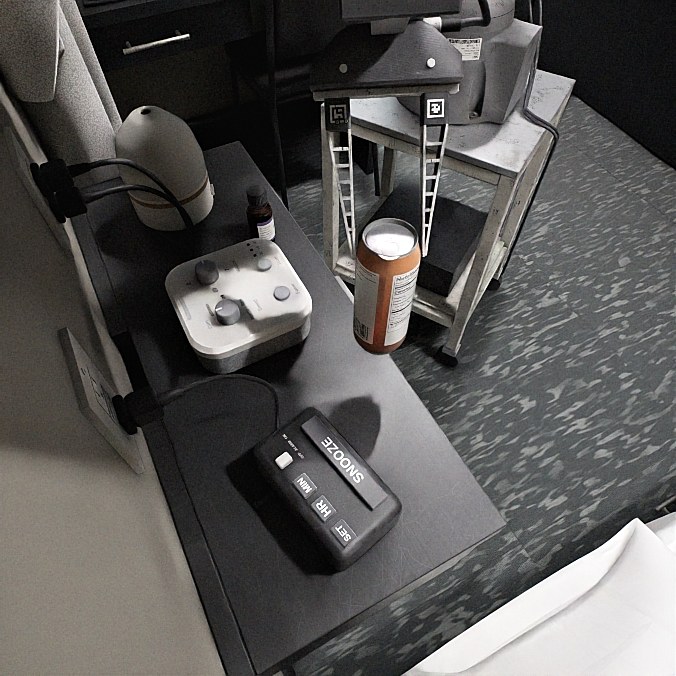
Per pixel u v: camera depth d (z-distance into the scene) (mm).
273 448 467
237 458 520
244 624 436
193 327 541
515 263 1752
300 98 1605
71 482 246
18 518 176
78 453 278
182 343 600
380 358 588
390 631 1131
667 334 1584
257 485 504
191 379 572
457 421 1418
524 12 2464
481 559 1215
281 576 457
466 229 1390
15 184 431
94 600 211
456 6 274
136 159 611
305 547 471
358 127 1060
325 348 595
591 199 1936
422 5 274
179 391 415
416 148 1022
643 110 2057
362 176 2013
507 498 1297
